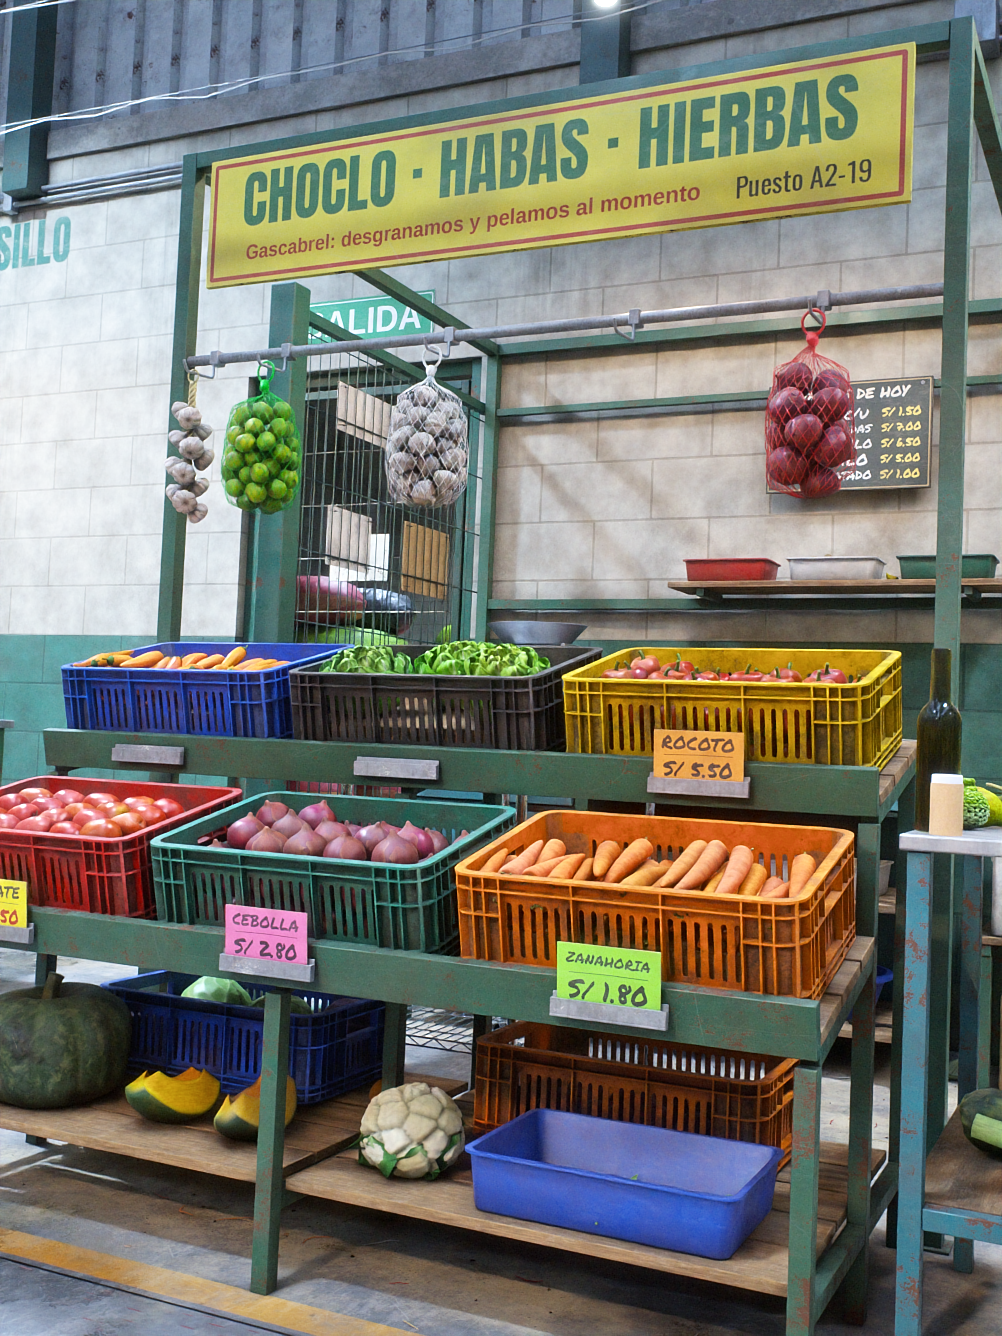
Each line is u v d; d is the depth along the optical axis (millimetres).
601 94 2838
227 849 2178
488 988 1966
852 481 4220
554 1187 1973
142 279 5556
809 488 2512
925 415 4139
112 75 5828
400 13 5229
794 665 2517
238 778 5256
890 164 2557
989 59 4188
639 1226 1919
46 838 2343
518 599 4685
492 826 2228
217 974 2177
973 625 4102
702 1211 1879
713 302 4515
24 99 5735
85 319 5673
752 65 2702
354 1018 2757
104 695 2798
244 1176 2174
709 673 2355
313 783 6966
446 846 2322
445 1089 2716
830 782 2143
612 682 2303
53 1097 2431
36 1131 2360
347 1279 2180
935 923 2451
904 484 4152
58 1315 2004
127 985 2818
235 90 5543
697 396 4463
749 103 2682
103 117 5881
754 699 2216
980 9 4087
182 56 5717
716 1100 2207
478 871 1991
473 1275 2218
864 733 2175
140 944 2236
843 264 4340
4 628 5754
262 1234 2112
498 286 4860
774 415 2504
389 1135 2145
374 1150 2158
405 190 3005
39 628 5671
